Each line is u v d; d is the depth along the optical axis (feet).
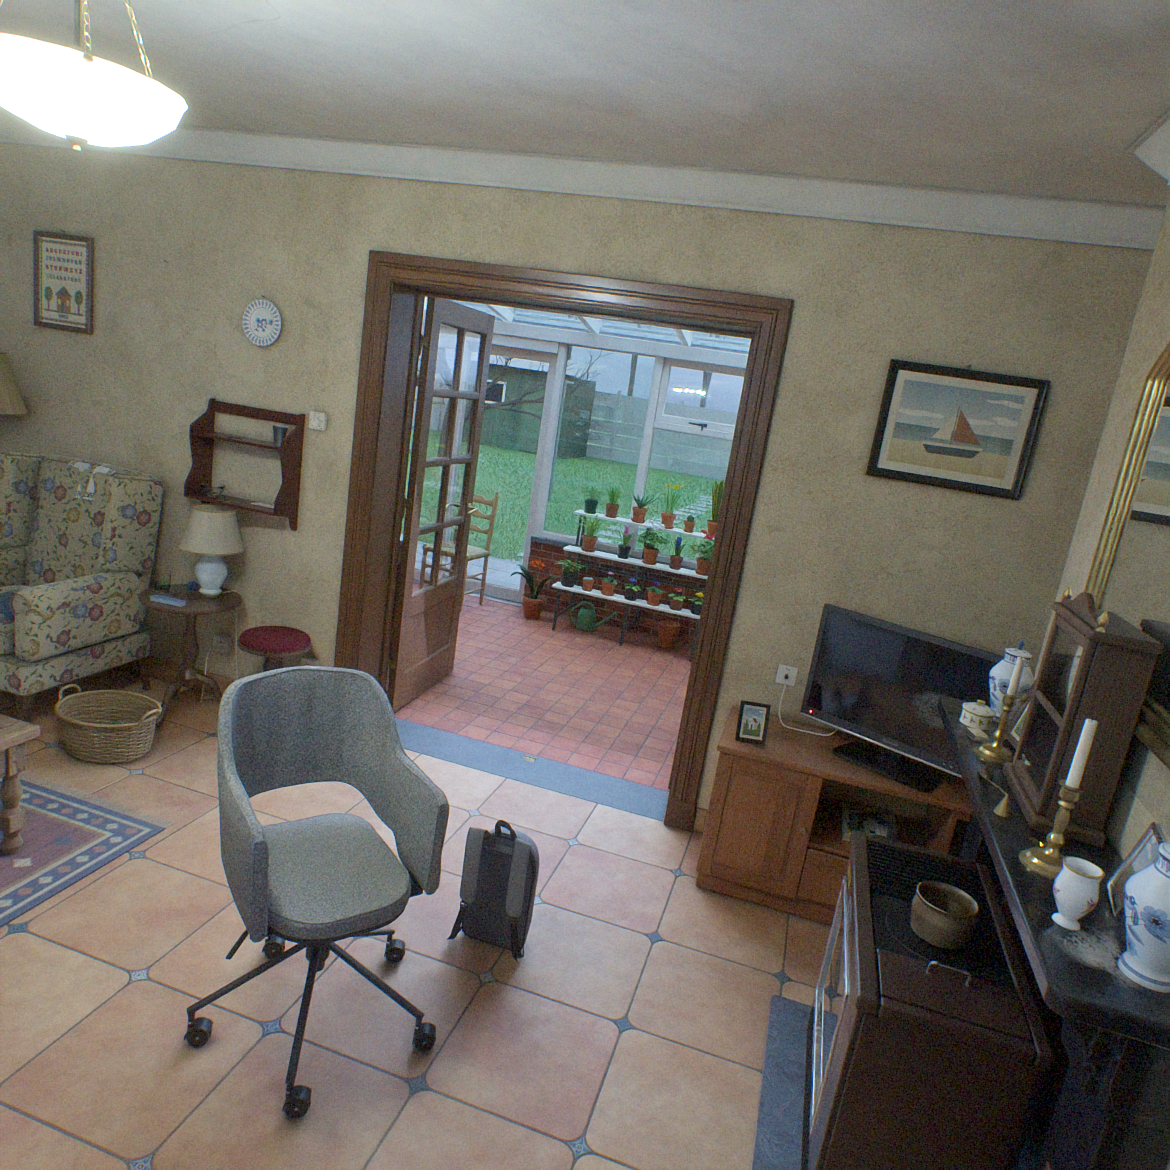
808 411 10.554
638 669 18.774
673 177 10.290
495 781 12.557
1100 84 6.280
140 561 12.956
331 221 11.920
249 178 12.163
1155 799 5.104
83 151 12.876
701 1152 6.791
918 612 10.610
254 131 11.635
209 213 12.450
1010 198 9.257
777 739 10.488
